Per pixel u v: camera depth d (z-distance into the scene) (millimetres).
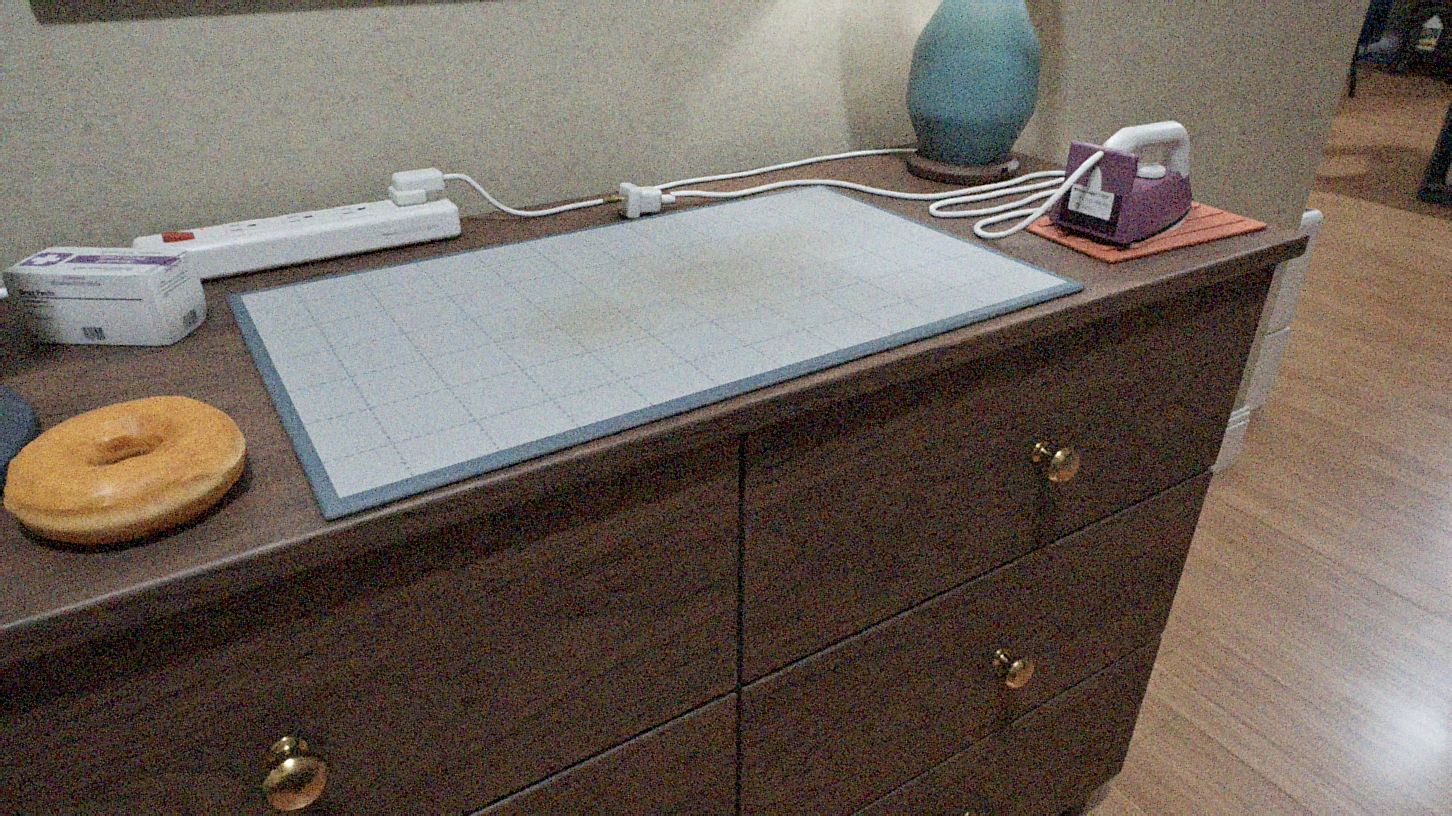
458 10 820
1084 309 700
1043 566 858
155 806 475
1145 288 732
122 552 432
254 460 502
